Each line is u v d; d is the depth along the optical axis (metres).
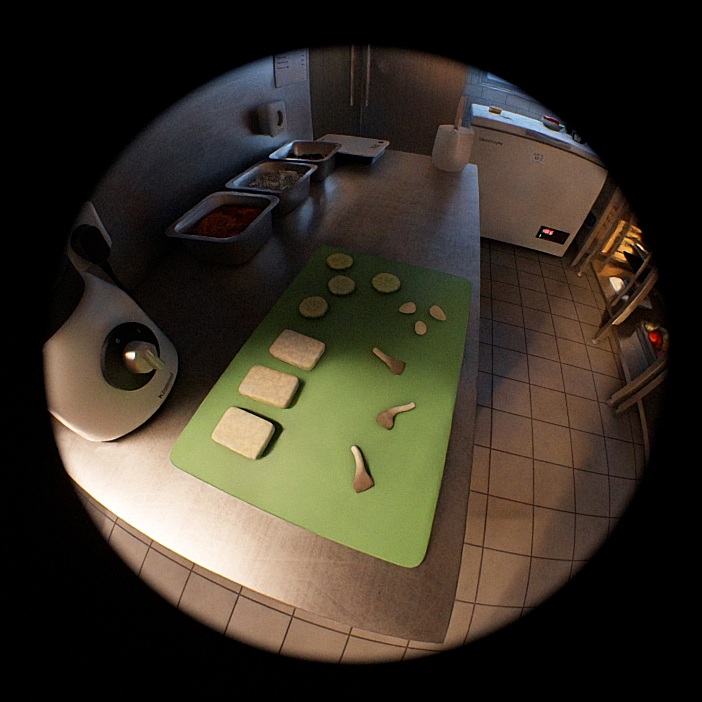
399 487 0.261
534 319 1.613
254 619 0.770
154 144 0.385
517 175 1.636
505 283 1.804
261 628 0.753
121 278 0.417
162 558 0.855
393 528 0.239
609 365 1.424
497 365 1.405
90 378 0.219
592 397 1.301
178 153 0.442
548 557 0.888
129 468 0.271
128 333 0.248
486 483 1.062
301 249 0.510
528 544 0.923
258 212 0.496
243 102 0.542
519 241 1.988
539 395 1.305
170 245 0.499
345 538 0.234
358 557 0.236
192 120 0.438
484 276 1.837
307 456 0.276
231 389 0.318
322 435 0.289
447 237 0.550
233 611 0.779
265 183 0.581
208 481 0.257
